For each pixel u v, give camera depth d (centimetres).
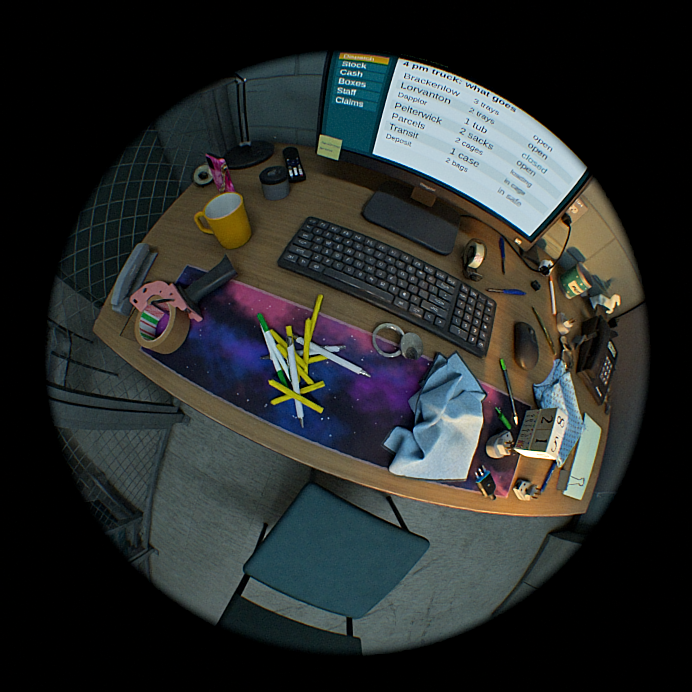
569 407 40.7
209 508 89.5
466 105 18.6
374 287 40.8
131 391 97.9
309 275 41.0
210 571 77.8
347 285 41.1
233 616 25.6
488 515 101.0
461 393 39.1
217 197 34.7
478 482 34.7
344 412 37.0
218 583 75.8
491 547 95.3
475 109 18.5
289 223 45.1
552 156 17.6
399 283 41.3
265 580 46.3
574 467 37.3
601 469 39.6
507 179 27.3
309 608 78.1
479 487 34.8
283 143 53.9
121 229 60.8
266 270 41.8
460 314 41.2
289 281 41.7
